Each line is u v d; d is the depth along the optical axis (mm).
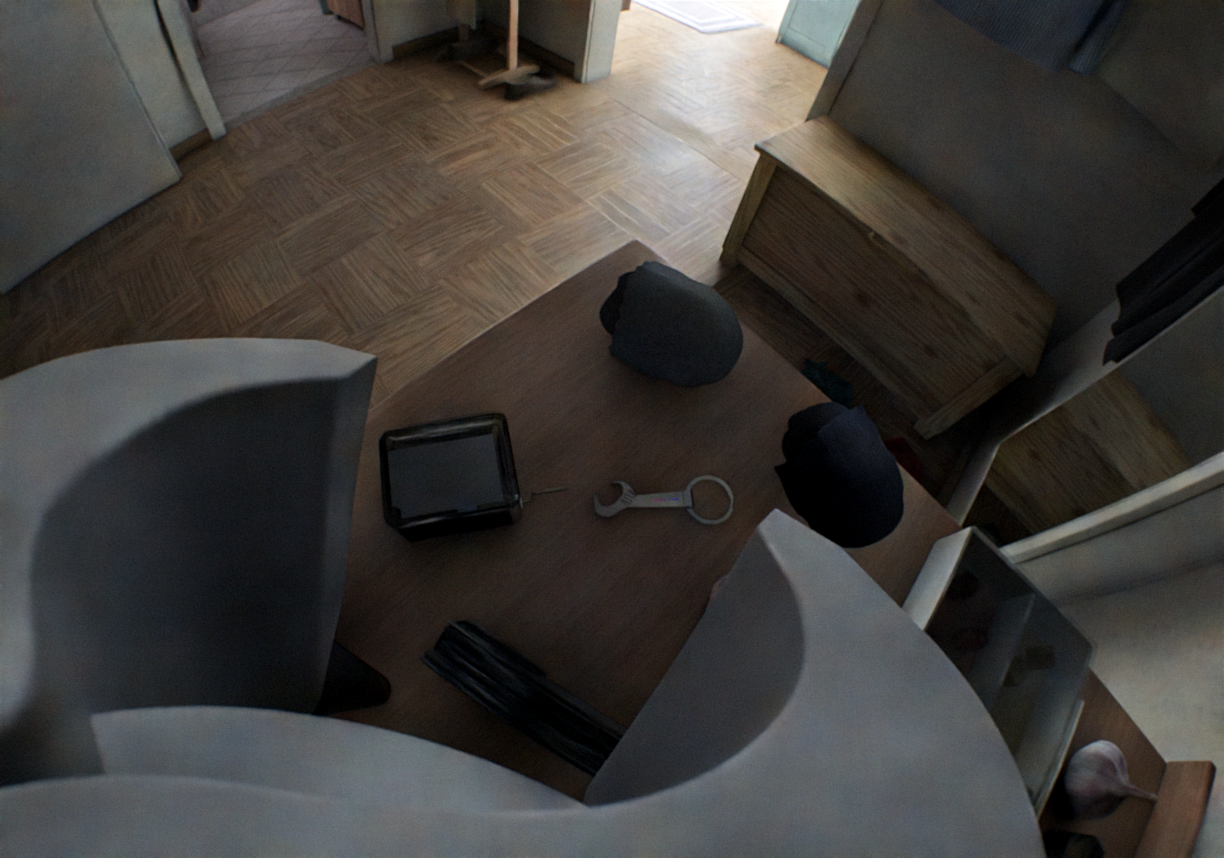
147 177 1303
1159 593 423
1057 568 557
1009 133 1059
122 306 1170
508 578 255
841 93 1334
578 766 144
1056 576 565
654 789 57
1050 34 771
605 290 347
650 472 294
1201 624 335
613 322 294
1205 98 588
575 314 334
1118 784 206
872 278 1247
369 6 1649
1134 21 636
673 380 296
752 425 320
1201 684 291
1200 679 296
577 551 268
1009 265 1208
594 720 152
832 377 1465
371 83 1826
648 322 281
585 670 242
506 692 152
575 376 313
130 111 1075
